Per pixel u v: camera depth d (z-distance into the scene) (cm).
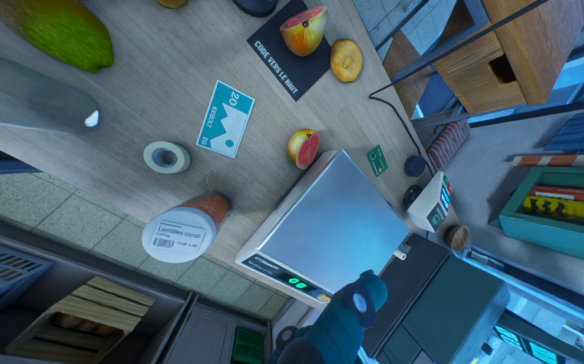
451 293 33.6
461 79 54.4
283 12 24.6
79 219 85.2
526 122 104.4
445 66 52.5
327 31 27.7
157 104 21.5
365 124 34.4
